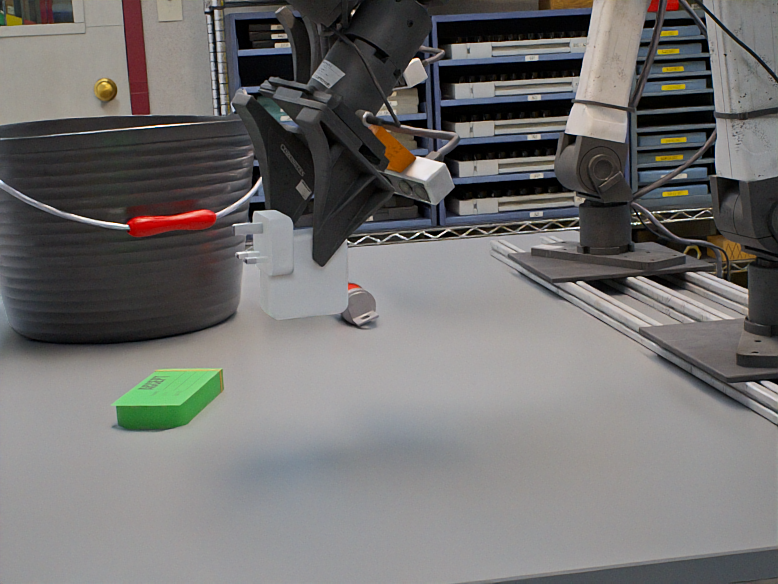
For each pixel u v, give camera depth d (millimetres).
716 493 864
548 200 3515
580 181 1556
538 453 965
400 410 1096
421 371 1221
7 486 953
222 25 3207
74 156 1328
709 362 1095
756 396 1033
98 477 963
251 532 837
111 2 3752
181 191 1375
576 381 1159
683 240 1611
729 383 1091
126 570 786
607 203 1582
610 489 882
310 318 1485
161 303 1400
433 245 1965
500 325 1398
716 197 1146
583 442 986
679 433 996
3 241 1396
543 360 1239
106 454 1017
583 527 817
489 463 948
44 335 1413
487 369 1216
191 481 943
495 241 1839
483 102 3381
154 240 1375
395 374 1215
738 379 1051
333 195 986
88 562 802
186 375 1168
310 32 1422
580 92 1575
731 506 840
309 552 799
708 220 4186
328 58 1000
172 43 3801
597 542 792
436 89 3353
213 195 1407
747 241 1123
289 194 1036
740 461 925
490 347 1302
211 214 1382
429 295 1583
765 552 772
